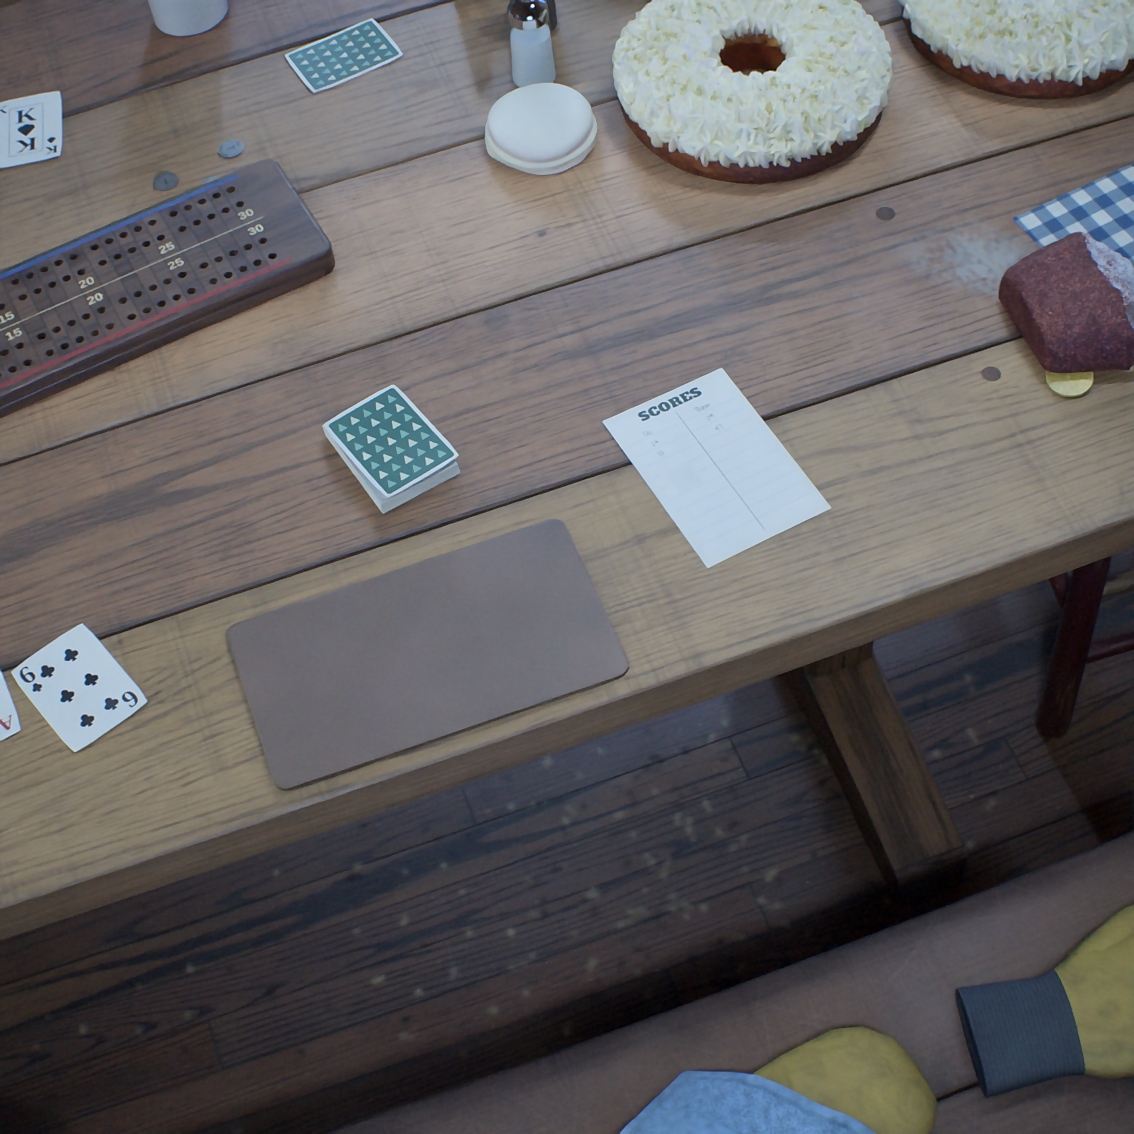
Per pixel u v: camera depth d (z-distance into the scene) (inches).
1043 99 65.43
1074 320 57.45
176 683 54.52
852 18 64.83
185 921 83.59
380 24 69.81
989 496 56.24
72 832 52.05
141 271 62.28
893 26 67.97
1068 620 78.99
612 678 53.54
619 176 64.51
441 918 82.94
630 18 69.06
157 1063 79.96
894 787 82.27
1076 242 59.00
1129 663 87.60
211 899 84.12
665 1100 58.39
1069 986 58.96
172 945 83.00
